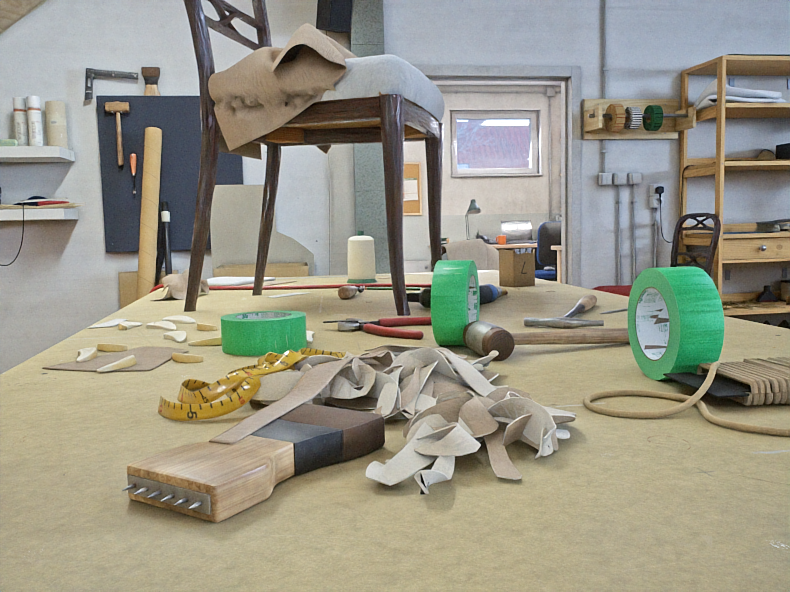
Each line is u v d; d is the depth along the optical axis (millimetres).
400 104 1354
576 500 460
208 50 1482
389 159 1366
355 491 485
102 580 370
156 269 3756
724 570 365
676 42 4201
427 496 473
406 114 1402
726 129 4299
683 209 4255
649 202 4265
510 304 1536
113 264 3835
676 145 4260
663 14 4173
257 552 398
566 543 399
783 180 4387
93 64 3728
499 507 452
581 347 1004
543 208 8067
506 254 1933
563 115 4215
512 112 7987
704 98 4090
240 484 450
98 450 589
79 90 3729
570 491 475
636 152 4226
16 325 3789
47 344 3822
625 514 436
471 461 539
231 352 1014
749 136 4326
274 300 1737
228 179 3838
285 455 504
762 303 4285
